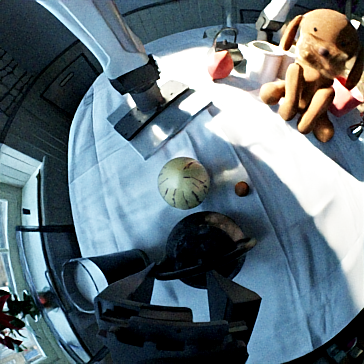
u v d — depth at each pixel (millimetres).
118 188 273
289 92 178
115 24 64
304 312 137
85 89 996
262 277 183
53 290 363
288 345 118
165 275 109
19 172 521
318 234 174
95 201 278
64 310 341
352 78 66
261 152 234
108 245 249
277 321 148
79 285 118
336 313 105
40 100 621
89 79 925
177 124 264
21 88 445
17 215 531
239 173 233
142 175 269
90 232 263
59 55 537
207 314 184
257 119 251
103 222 262
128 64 133
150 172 267
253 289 181
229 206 224
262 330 150
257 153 235
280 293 166
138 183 266
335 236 160
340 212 167
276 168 221
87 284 117
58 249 517
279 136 233
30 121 525
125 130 276
